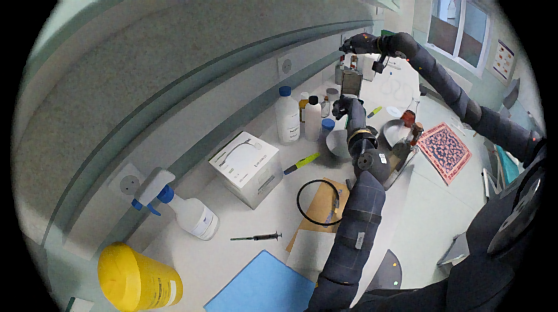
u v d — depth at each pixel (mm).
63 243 103
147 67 243
